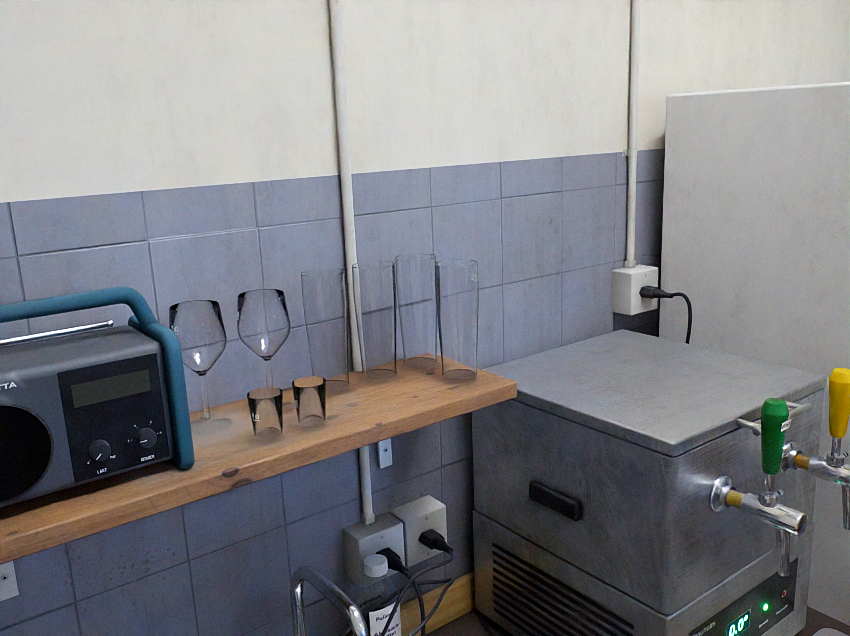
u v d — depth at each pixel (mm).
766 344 1402
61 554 979
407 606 1336
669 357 1334
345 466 1225
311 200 1109
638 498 1048
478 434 1310
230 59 1004
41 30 868
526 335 1424
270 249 1083
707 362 1298
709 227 1453
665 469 1002
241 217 1049
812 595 1416
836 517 1353
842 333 1289
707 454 1035
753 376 1219
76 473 795
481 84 1262
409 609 1333
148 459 839
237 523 1125
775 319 1380
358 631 936
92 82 909
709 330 1493
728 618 1147
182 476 848
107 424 806
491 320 1364
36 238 901
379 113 1154
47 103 884
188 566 1089
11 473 756
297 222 1102
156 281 994
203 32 977
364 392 1093
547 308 1446
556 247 1433
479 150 1282
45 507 789
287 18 1042
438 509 1297
